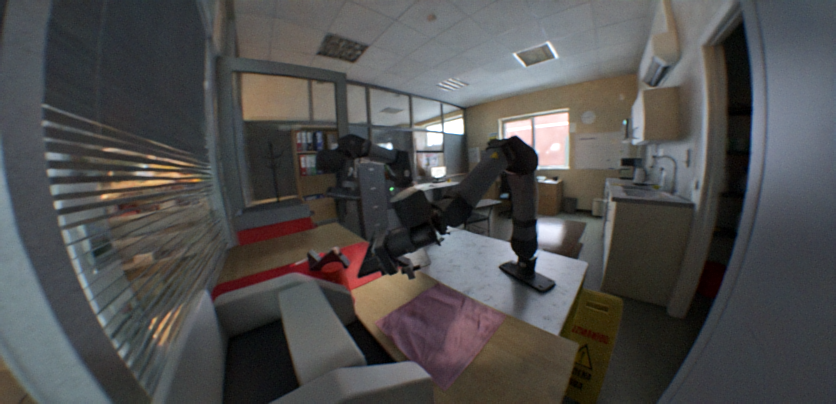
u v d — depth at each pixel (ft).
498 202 8.345
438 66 10.079
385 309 1.407
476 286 1.848
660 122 4.266
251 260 2.180
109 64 0.471
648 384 2.079
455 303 1.435
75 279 0.261
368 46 7.630
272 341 0.715
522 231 1.726
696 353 0.258
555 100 13.020
